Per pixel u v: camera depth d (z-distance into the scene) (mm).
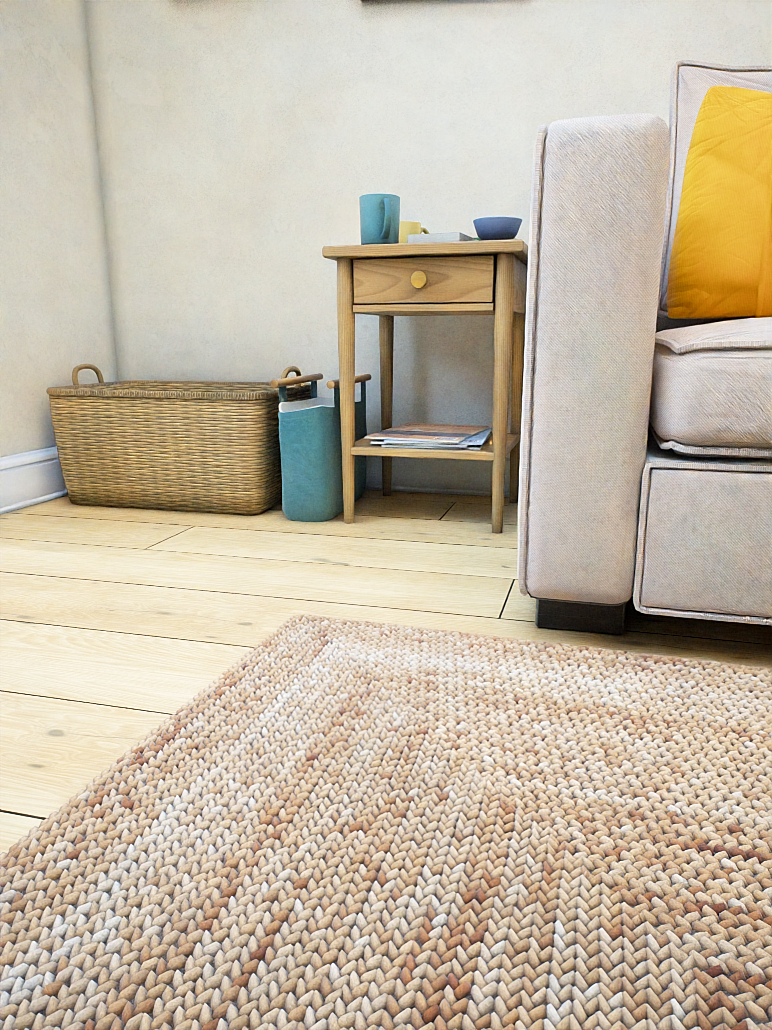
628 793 675
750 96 1222
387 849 603
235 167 1953
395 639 1015
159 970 488
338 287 1546
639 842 608
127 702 855
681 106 1431
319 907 538
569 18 1683
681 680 889
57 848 604
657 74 1662
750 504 884
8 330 1774
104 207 2074
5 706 847
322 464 1636
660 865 581
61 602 1175
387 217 1503
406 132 1824
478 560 1390
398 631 1038
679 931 518
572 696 853
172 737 771
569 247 869
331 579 1282
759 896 553
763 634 1047
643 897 549
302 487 1655
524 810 648
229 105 1922
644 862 584
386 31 1787
